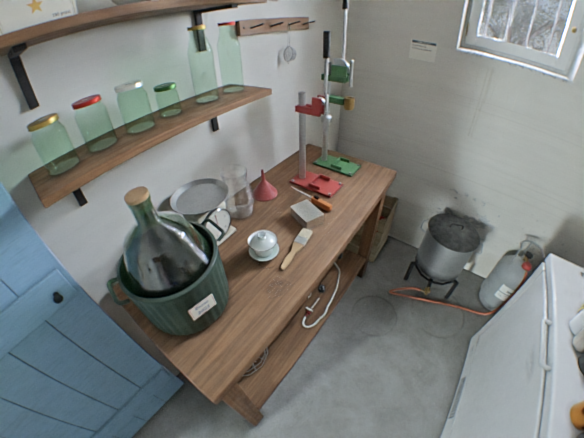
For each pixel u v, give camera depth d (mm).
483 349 1158
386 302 1716
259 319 755
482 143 1344
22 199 513
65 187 449
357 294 1775
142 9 422
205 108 721
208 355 670
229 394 718
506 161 1305
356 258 1730
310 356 1466
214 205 868
